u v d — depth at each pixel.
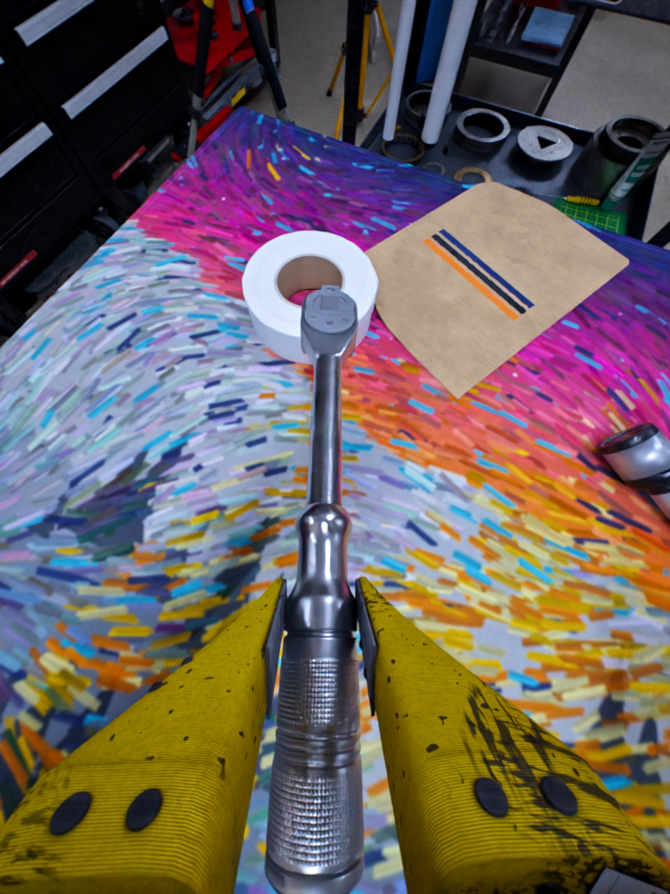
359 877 0.077
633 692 0.280
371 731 0.268
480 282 0.425
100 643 0.285
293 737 0.088
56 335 0.389
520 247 0.447
